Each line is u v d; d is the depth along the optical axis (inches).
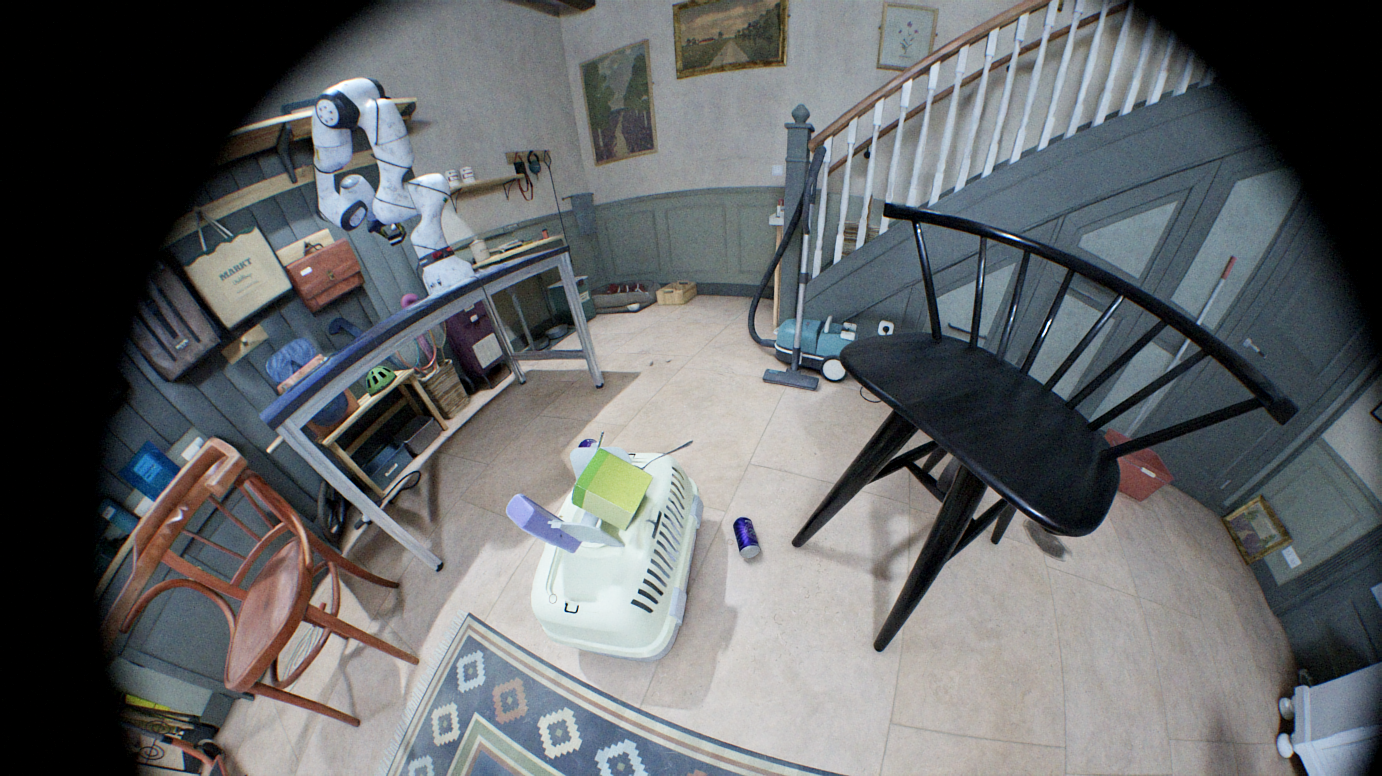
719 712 28.11
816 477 45.05
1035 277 37.97
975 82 26.58
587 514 24.23
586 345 52.10
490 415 58.39
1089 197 22.53
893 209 19.03
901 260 46.66
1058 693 26.72
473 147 33.79
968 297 47.17
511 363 60.29
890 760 25.06
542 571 23.21
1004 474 15.60
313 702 16.85
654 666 30.47
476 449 51.36
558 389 62.07
